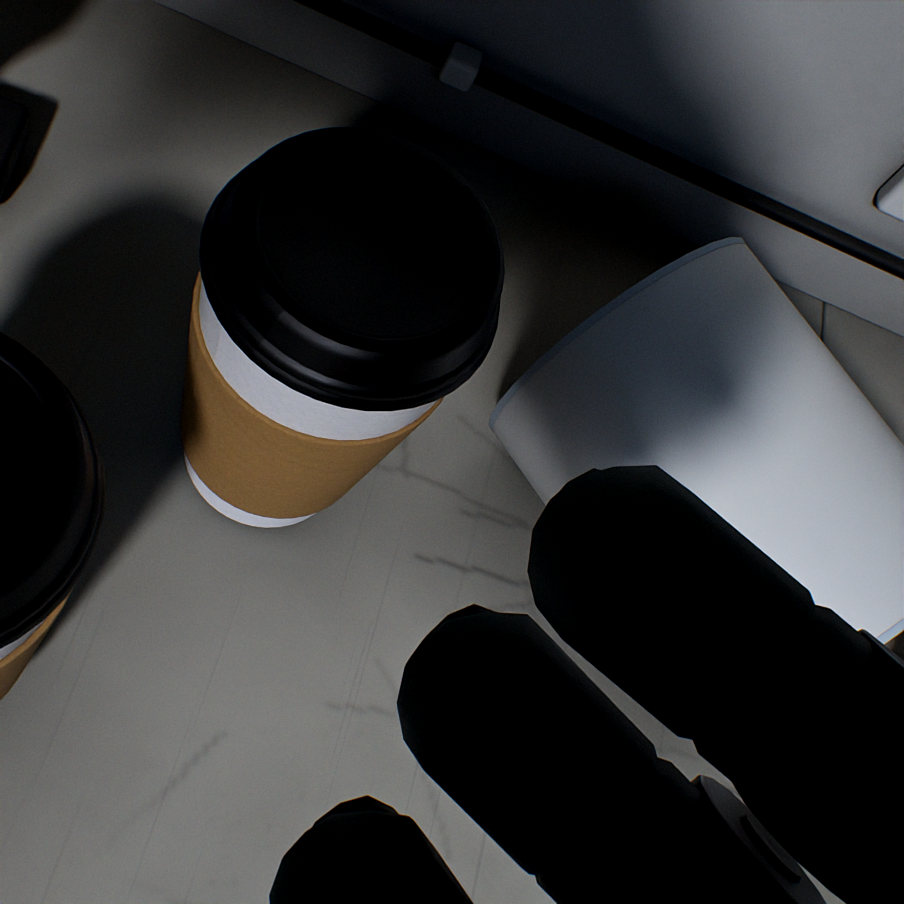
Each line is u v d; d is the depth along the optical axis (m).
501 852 0.313
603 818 0.086
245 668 0.312
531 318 0.397
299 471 0.281
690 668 0.077
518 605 0.348
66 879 0.275
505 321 0.393
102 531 0.315
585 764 0.087
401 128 0.415
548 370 0.310
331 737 0.311
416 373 0.245
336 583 0.331
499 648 0.088
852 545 0.288
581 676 0.090
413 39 0.382
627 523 0.078
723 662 0.077
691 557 0.078
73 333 0.337
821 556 0.287
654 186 0.421
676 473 0.297
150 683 0.301
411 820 0.090
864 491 0.293
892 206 0.392
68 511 0.203
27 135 0.352
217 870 0.287
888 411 0.436
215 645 0.312
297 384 0.243
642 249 0.429
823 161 0.395
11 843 0.275
